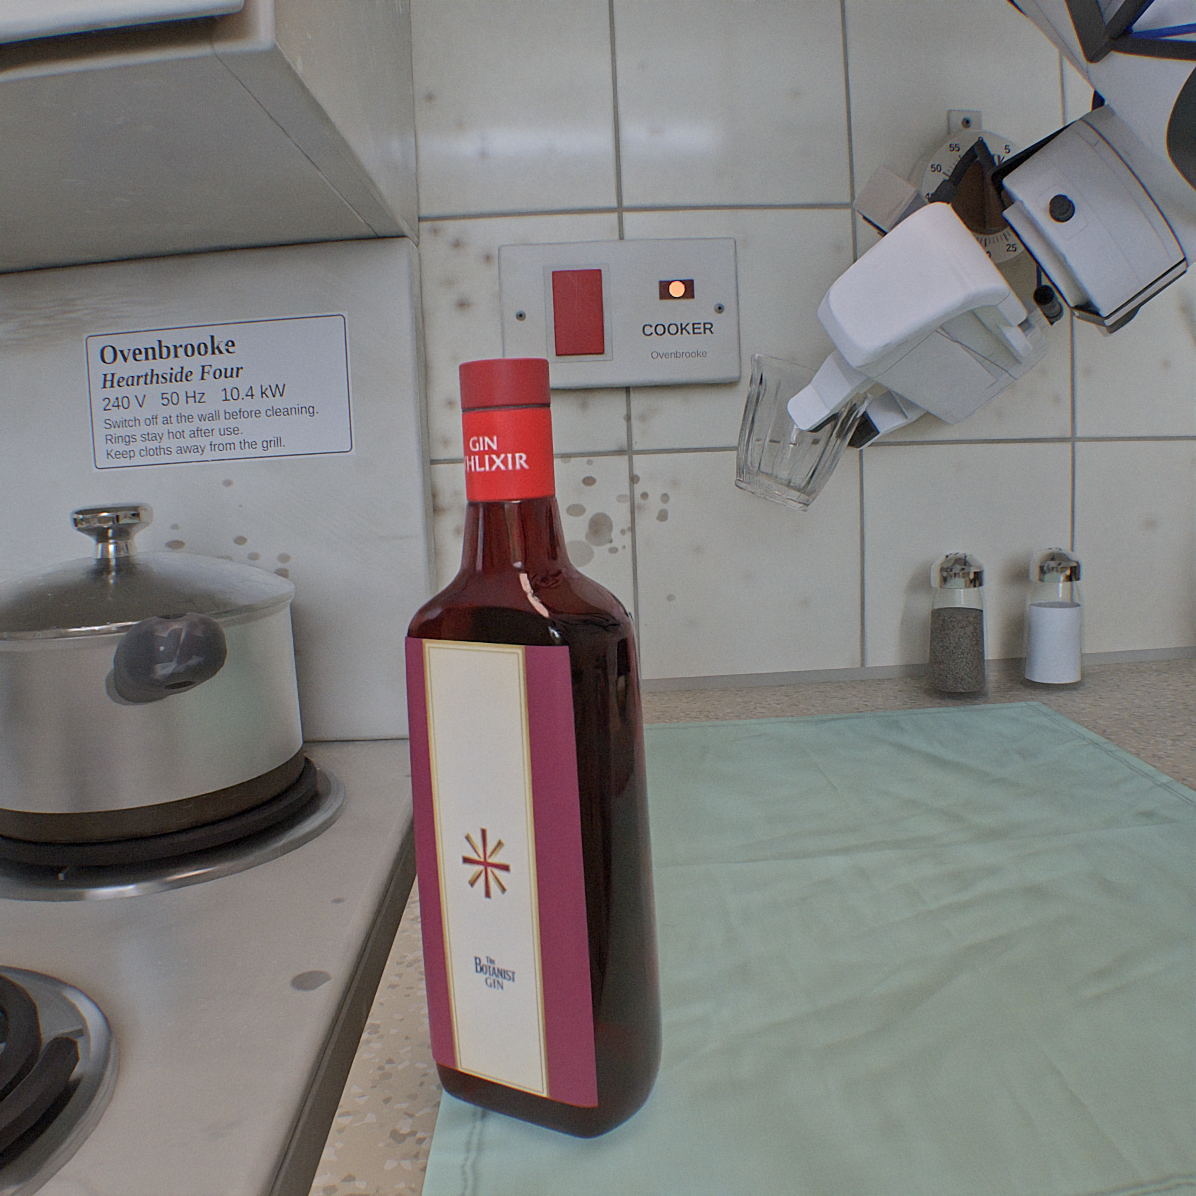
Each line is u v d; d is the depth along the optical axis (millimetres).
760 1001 291
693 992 299
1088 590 692
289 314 601
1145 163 411
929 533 683
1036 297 526
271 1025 312
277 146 404
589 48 630
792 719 595
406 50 594
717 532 678
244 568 501
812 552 682
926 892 355
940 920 333
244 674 460
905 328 420
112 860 425
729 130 640
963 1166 212
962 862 379
